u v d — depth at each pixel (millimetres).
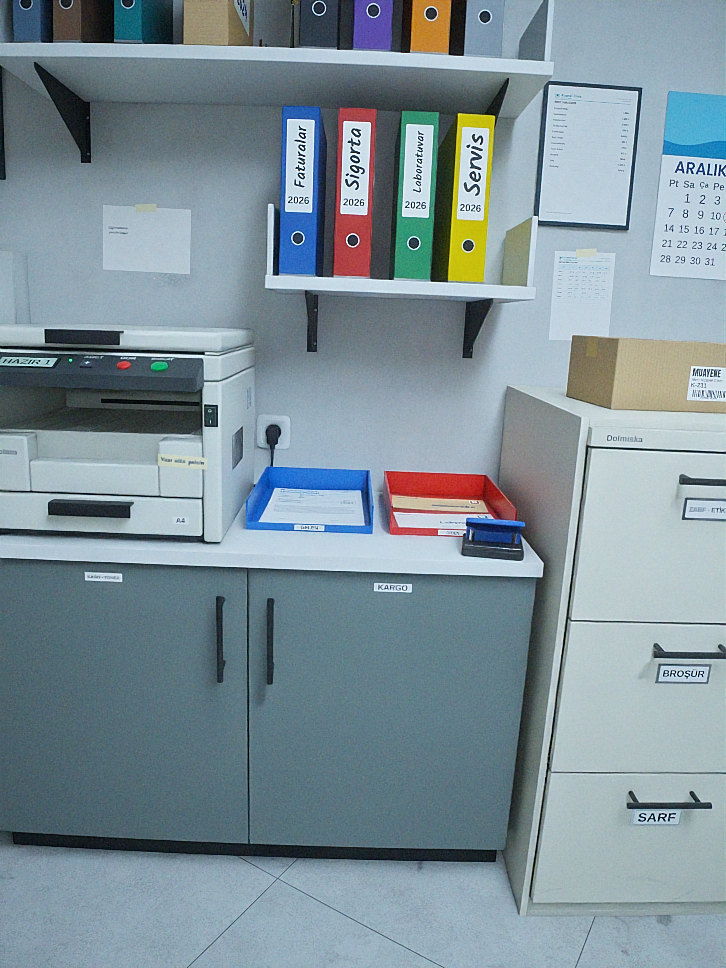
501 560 1280
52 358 1188
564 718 1249
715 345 1265
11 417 1342
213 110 1568
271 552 1273
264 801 1402
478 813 1413
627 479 1147
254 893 1412
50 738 1365
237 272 1652
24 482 1256
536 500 1399
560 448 1252
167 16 1449
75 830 1416
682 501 1157
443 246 1453
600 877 1334
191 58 1274
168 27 1464
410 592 1298
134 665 1328
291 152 1319
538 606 1355
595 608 1200
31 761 1377
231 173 1600
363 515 1496
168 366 1181
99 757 1375
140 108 1565
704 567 1185
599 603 1198
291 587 1294
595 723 1253
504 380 1718
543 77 1299
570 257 1650
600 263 1653
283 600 1300
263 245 1639
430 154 1322
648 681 1234
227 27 1261
